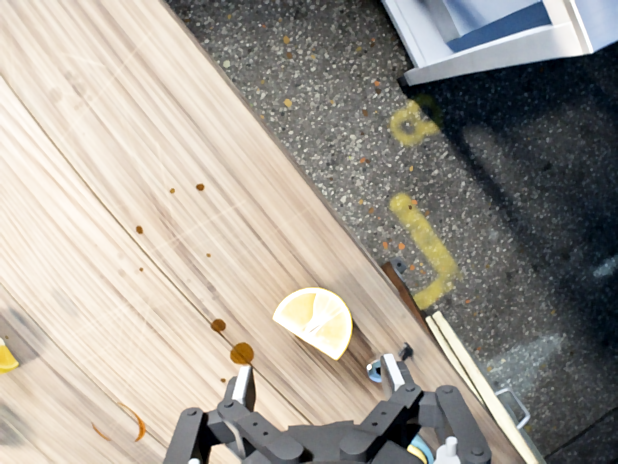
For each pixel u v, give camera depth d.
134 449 0.392
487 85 1.127
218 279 0.343
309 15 1.067
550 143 1.175
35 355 0.360
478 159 1.184
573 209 1.233
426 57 0.899
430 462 0.378
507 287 1.298
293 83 1.116
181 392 0.373
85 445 0.391
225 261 0.339
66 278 0.339
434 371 0.373
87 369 0.365
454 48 0.893
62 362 0.363
